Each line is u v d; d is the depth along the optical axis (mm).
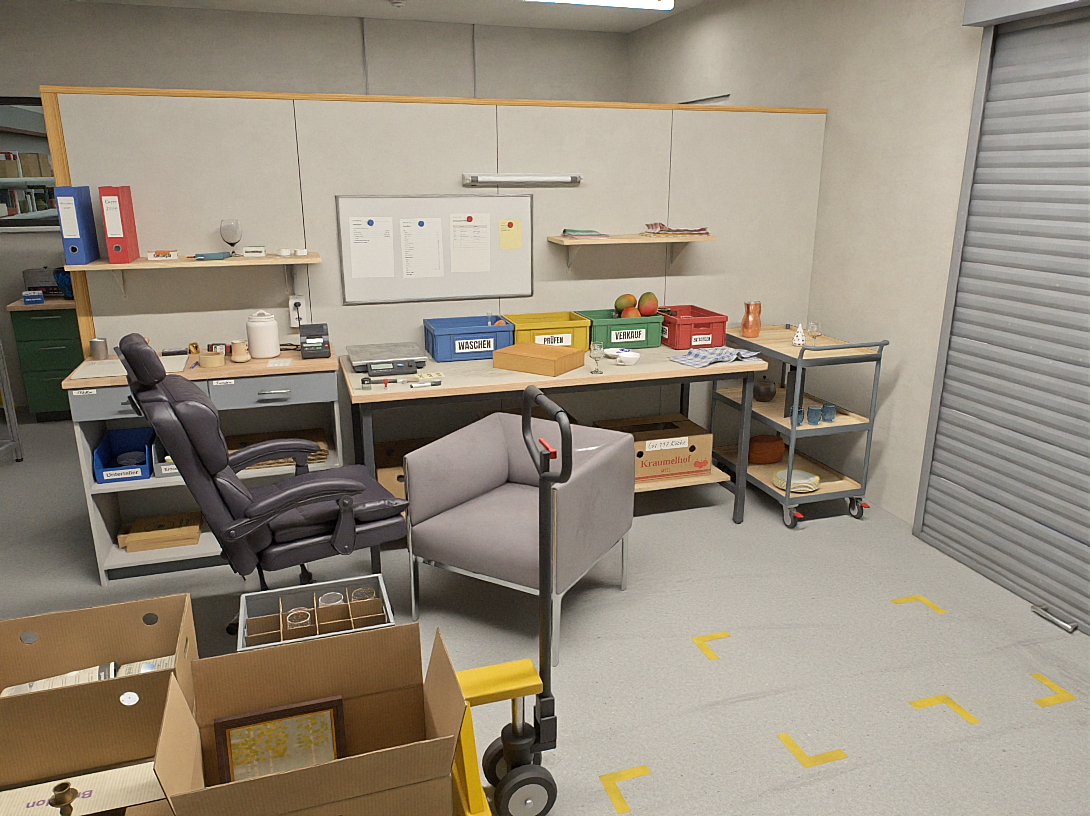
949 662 3018
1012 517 3503
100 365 3506
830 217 4612
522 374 3691
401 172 3941
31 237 6017
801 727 2663
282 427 4084
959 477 3780
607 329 4137
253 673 1944
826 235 4660
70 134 3477
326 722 2009
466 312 4231
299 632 2179
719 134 4401
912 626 3257
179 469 2558
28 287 5876
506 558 2967
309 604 2362
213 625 3258
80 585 3572
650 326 4214
